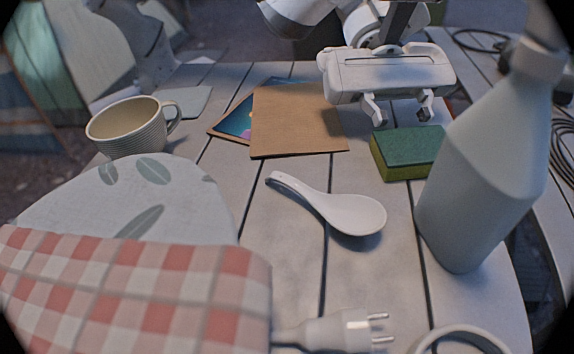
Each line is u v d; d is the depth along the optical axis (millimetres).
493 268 254
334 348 204
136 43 690
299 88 523
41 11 1629
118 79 2111
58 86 1813
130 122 426
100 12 591
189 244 217
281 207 334
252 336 171
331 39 1646
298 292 259
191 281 191
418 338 220
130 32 665
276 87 533
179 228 229
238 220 325
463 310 230
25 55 1814
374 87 367
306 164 384
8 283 194
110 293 189
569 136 409
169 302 182
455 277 253
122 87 2133
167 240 221
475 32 768
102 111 389
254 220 323
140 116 427
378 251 282
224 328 166
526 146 159
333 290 258
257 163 394
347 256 281
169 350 159
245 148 420
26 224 244
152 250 212
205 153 420
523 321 213
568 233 285
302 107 471
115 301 184
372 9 386
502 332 211
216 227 227
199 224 230
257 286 192
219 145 431
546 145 158
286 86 533
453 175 220
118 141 335
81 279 197
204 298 180
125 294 187
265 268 210
